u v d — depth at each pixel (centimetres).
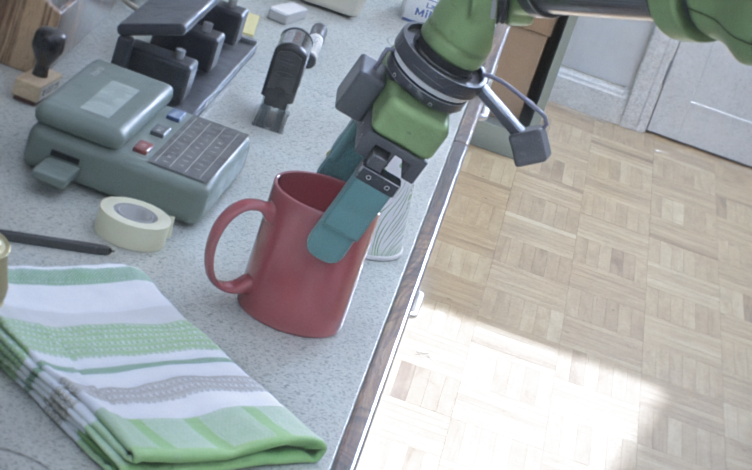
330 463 139.9
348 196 150.2
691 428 365.9
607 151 501.5
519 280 405.2
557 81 523.8
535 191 457.3
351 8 239.7
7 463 126.8
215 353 145.8
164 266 160.8
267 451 136.5
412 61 148.1
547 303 398.7
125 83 177.9
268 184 183.9
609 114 524.7
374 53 231.1
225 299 158.8
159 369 140.8
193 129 178.2
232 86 205.3
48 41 182.4
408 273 175.2
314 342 156.7
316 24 228.4
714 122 523.5
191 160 171.4
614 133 517.2
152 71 190.4
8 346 136.4
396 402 338.1
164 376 139.9
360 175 149.2
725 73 520.2
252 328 155.5
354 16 240.3
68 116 167.5
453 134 213.5
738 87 520.8
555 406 356.3
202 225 170.6
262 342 153.8
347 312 163.7
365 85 150.4
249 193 180.5
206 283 160.3
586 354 381.7
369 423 147.4
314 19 236.0
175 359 143.0
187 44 200.5
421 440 328.4
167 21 187.3
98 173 168.2
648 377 381.0
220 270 163.4
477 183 450.0
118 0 219.3
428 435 330.8
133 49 190.1
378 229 174.6
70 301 146.1
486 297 391.8
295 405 146.1
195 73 192.8
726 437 367.1
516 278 405.6
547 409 354.2
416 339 363.7
